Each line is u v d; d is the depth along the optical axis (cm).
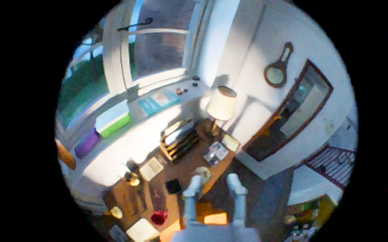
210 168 60.9
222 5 20.8
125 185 36.7
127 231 14.5
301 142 70.7
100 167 21.8
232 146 75.9
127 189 35.7
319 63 21.6
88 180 13.1
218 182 126.5
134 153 41.8
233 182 9.9
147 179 45.1
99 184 21.2
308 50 23.9
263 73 70.6
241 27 35.9
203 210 93.9
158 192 42.4
